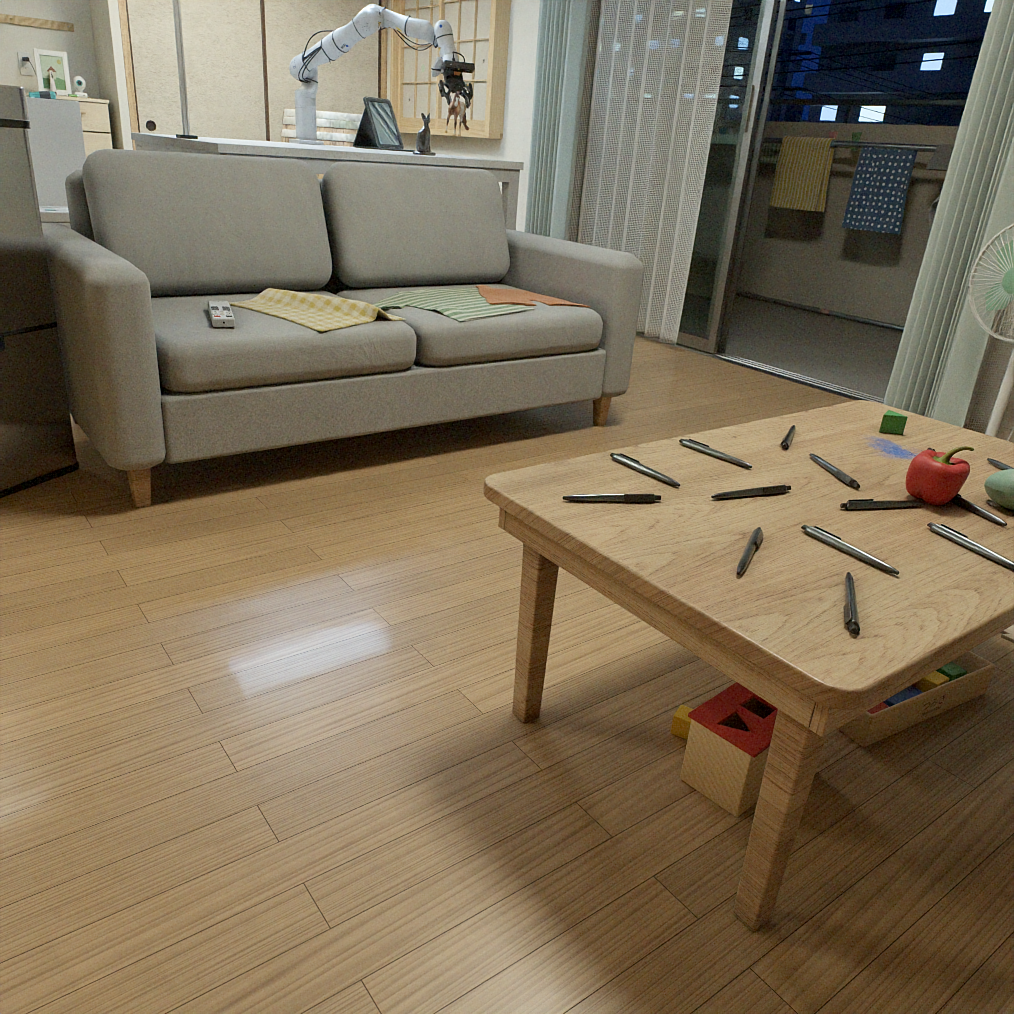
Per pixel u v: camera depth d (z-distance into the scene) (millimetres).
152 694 1305
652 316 3995
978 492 1259
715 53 3452
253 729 1245
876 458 1376
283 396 1994
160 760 1171
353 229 2492
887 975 937
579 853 1069
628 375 2666
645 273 4000
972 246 2707
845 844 1116
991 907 1036
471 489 2169
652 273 4004
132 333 1725
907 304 4796
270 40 5116
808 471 1293
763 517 1112
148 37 4756
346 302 2147
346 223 2486
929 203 4592
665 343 4047
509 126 4684
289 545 1805
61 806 1081
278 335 1949
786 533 1068
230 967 891
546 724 1304
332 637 1487
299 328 2010
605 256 2535
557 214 4236
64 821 1059
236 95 5141
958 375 2785
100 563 1675
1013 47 2480
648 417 2880
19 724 1220
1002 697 1461
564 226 4249
